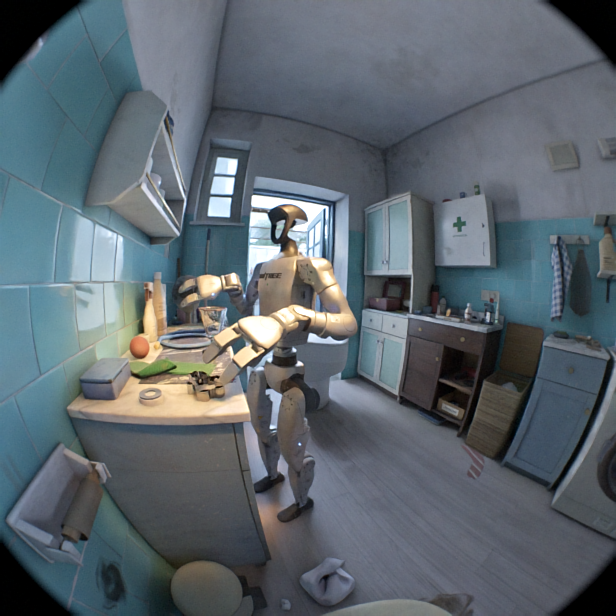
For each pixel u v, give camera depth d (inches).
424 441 50.58
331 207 99.68
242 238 73.10
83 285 12.16
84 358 11.93
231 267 72.93
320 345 65.79
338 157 83.87
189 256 66.27
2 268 2.98
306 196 92.78
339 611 5.52
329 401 77.25
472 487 29.54
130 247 22.74
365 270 93.21
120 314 20.85
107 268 16.75
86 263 12.31
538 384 28.47
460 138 53.35
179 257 61.75
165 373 17.63
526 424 29.10
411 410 68.62
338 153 83.59
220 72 38.99
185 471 12.26
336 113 67.48
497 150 41.88
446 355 58.35
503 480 27.76
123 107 9.14
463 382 53.32
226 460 13.64
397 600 5.81
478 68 24.95
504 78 23.31
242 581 10.06
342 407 72.97
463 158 55.22
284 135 72.68
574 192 23.18
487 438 38.79
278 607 9.99
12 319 3.92
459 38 17.44
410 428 57.94
